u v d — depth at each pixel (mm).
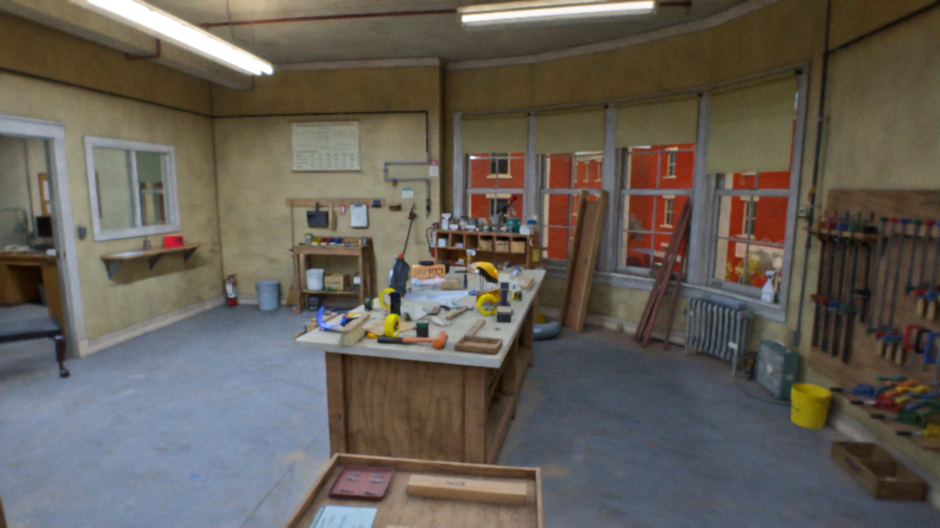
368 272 6254
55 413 3291
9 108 3715
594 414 3379
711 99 4404
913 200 2511
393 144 6061
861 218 2930
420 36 5015
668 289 4948
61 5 3505
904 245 2572
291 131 6199
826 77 3325
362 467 1353
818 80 3422
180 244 5485
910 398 2288
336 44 5275
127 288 4985
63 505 2308
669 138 4756
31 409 3340
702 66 4489
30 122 3876
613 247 5386
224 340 5017
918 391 2278
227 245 6554
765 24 3858
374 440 2428
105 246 4697
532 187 5929
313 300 6246
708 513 2306
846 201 3078
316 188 6273
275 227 6427
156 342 4921
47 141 4093
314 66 6011
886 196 2716
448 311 2837
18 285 6391
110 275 4745
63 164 4201
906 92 2582
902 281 2582
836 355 3145
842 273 3044
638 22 4533
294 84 6101
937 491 2281
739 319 3968
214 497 2417
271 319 5862
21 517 2204
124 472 2611
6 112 3693
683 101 4616
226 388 3787
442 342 2135
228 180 6410
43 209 6831
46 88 4021
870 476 2418
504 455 2849
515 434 3100
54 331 3869
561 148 5604
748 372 4150
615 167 5243
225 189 6434
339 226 6312
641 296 5197
